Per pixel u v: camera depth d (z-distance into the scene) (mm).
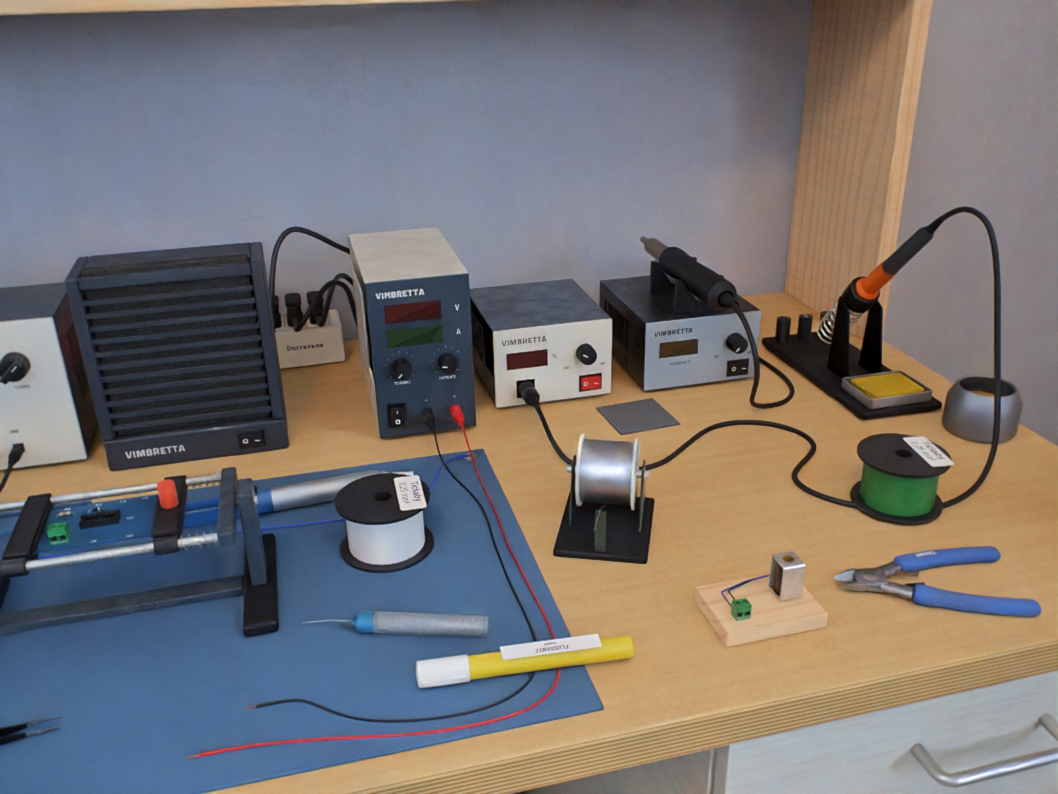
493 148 1057
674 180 1127
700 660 582
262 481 787
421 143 1034
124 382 788
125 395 793
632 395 932
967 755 650
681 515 732
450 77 1014
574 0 1015
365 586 653
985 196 1249
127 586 658
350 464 816
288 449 843
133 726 537
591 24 1029
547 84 1043
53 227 974
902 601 631
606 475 686
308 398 940
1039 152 1243
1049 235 1301
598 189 1108
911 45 913
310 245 1048
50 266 988
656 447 834
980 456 808
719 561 676
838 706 566
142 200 985
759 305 1162
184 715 545
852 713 571
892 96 946
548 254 1125
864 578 639
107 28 914
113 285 748
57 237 979
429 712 543
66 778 504
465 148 1049
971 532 704
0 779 504
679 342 916
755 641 597
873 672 570
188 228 1008
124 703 554
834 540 698
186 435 814
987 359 1362
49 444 810
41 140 939
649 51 1057
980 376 856
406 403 839
